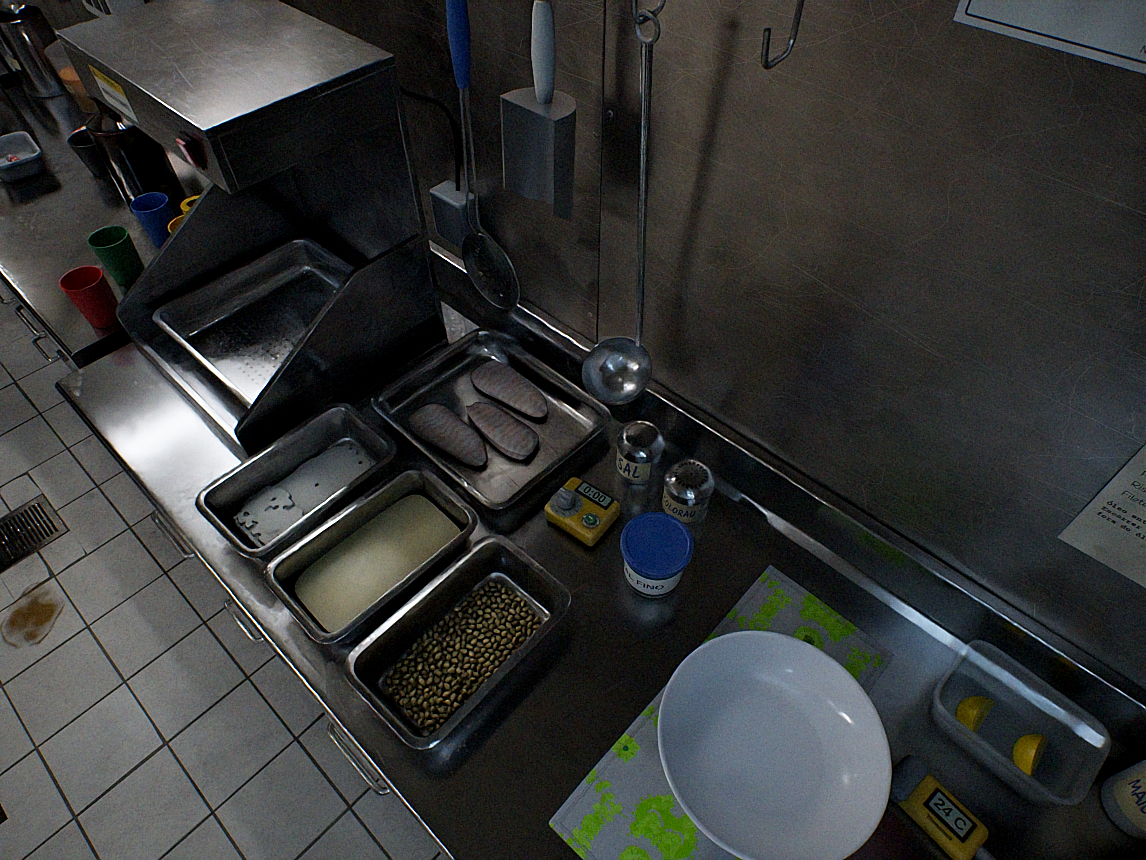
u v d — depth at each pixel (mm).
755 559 1037
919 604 964
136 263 1434
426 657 935
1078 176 575
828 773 840
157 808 1653
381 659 920
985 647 923
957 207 655
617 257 1023
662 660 943
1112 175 559
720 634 964
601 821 821
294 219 1416
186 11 1039
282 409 1121
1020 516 798
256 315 1368
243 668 1863
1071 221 597
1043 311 654
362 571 1003
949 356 747
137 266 1438
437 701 899
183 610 1969
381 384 1258
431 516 1060
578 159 964
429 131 1173
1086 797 834
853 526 967
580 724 891
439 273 1378
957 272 690
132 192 1558
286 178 1358
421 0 1003
